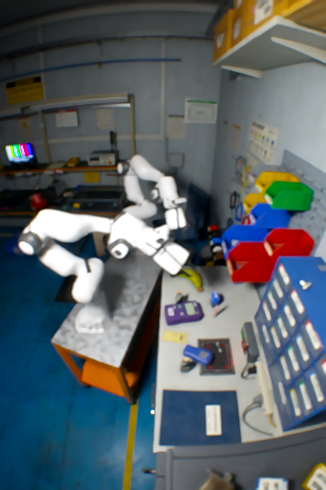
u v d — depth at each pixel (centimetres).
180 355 92.1
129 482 97.1
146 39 196.5
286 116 92.2
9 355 163.8
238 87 163.3
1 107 235.8
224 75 207.4
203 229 191.9
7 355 163.4
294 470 26.3
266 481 24.4
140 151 276.0
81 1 165.2
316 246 73.3
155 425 67.1
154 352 181.6
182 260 84.8
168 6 175.9
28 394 138.7
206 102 239.7
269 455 29.5
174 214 123.3
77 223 82.6
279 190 83.6
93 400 143.2
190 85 229.9
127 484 95.9
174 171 290.3
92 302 103.3
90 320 113.8
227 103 202.4
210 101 238.8
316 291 56.8
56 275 254.3
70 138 263.6
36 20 175.7
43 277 250.0
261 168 101.1
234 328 103.6
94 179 297.3
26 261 272.0
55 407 134.3
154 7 176.6
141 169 138.6
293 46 49.1
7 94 226.7
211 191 298.9
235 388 78.8
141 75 224.3
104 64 216.0
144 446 118.1
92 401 142.5
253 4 51.2
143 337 170.7
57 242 268.6
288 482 24.7
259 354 76.1
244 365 87.2
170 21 188.9
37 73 216.3
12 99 231.2
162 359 90.3
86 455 109.0
